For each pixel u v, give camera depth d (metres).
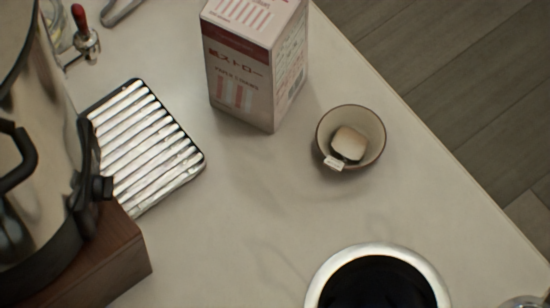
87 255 1.420
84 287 1.442
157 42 1.675
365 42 2.696
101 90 1.648
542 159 2.582
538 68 2.665
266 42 1.425
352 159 1.570
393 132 1.617
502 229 1.562
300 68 1.589
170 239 1.565
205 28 1.459
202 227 1.570
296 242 1.561
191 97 1.642
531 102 2.634
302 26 1.505
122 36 1.679
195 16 1.689
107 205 1.443
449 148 2.595
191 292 1.537
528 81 2.653
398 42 2.695
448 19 2.715
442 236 1.560
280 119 1.612
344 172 1.596
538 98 2.637
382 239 1.560
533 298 1.362
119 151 1.593
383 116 1.626
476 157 2.586
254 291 1.536
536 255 1.548
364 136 1.602
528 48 2.685
